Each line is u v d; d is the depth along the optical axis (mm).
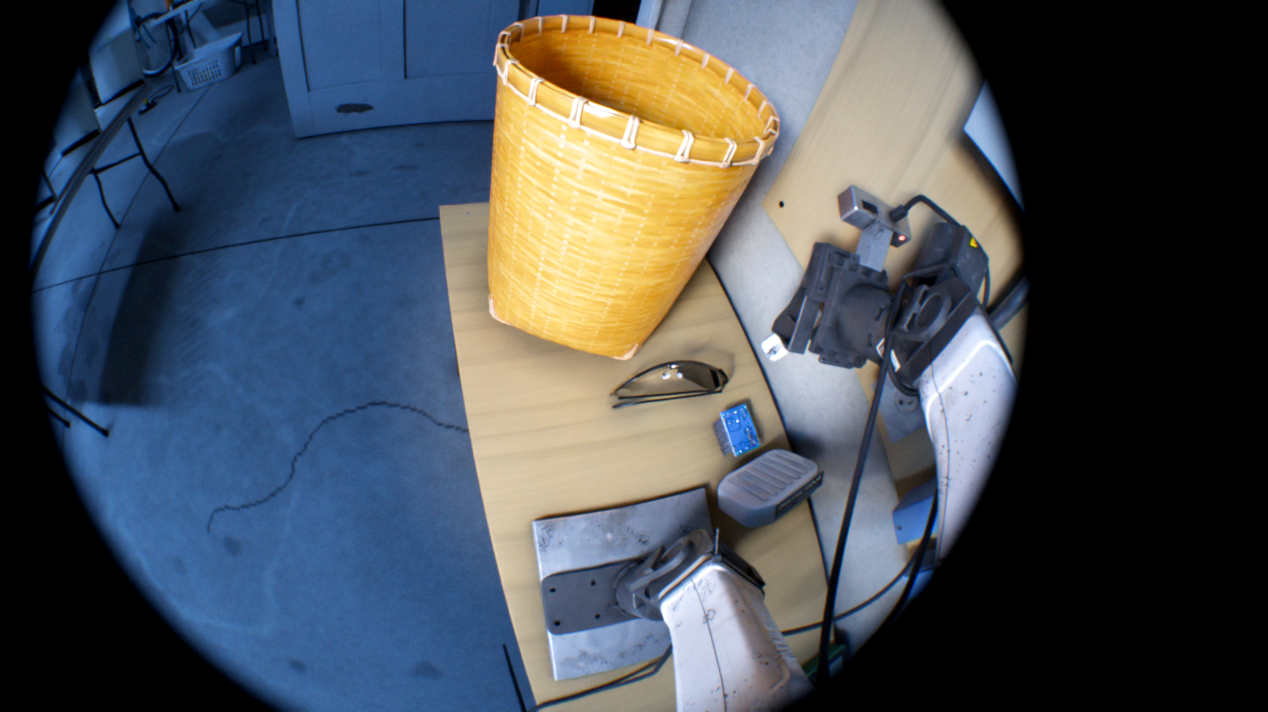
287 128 1651
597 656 267
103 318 896
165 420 782
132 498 586
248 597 562
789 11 356
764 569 335
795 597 303
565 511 384
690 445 440
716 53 533
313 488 800
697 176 264
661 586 224
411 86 1544
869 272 266
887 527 258
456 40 1426
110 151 1536
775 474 335
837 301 271
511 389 465
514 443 426
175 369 886
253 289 1108
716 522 379
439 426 956
